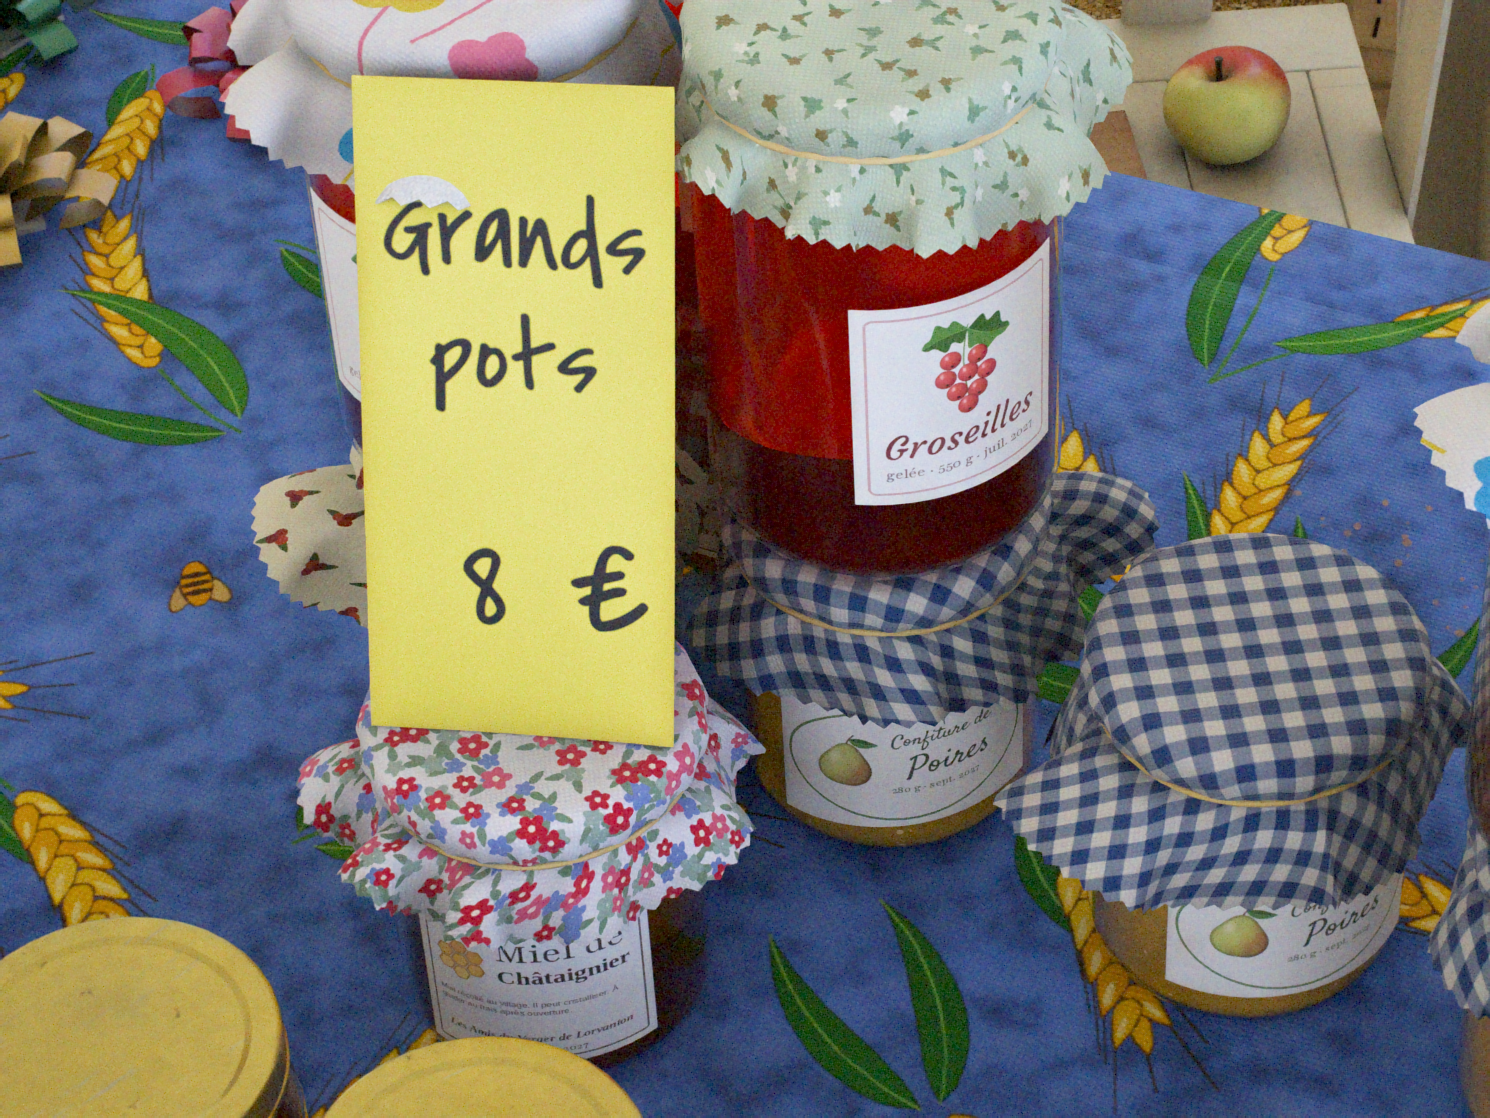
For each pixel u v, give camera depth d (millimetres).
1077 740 825
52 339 1044
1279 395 1008
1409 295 1035
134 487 1000
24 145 1069
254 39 810
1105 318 1033
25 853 910
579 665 802
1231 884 813
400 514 796
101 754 932
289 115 786
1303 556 839
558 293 776
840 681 850
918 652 844
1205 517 976
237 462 1005
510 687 806
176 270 1063
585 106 762
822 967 876
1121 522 877
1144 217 1063
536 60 772
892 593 837
